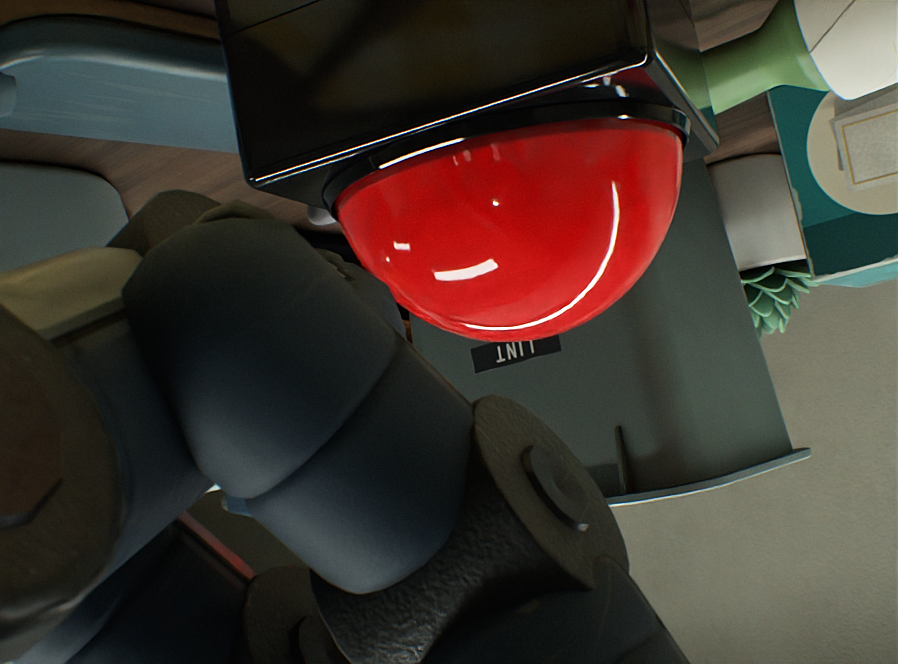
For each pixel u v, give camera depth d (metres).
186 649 0.071
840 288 0.721
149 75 0.277
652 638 0.066
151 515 0.061
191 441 0.062
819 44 0.320
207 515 1.176
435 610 0.065
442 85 0.202
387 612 0.066
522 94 0.197
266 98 0.218
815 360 0.734
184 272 0.061
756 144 0.572
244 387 0.060
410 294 0.229
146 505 0.059
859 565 0.719
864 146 0.419
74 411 0.052
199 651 0.071
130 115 0.302
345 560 0.064
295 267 0.062
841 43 0.316
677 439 0.425
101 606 0.069
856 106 0.421
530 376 0.470
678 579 0.807
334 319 0.062
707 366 0.452
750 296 0.589
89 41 0.259
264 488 0.063
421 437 0.063
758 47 0.345
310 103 0.214
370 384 0.063
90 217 0.383
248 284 0.060
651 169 0.218
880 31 0.309
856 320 0.715
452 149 0.206
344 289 0.065
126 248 0.072
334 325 0.062
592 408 0.447
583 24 0.192
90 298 0.062
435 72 0.203
